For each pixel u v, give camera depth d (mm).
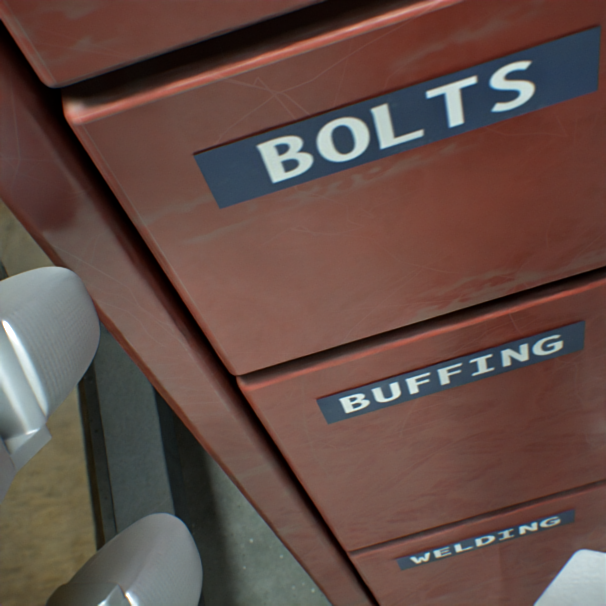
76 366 195
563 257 257
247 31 179
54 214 204
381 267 242
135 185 198
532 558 489
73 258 217
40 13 159
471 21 181
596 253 258
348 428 316
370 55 182
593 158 223
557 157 220
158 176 198
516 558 483
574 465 390
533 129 210
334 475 346
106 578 203
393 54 183
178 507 691
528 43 188
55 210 203
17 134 183
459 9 178
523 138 212
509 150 215
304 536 398
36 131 184
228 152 195
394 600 499
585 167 226
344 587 469
